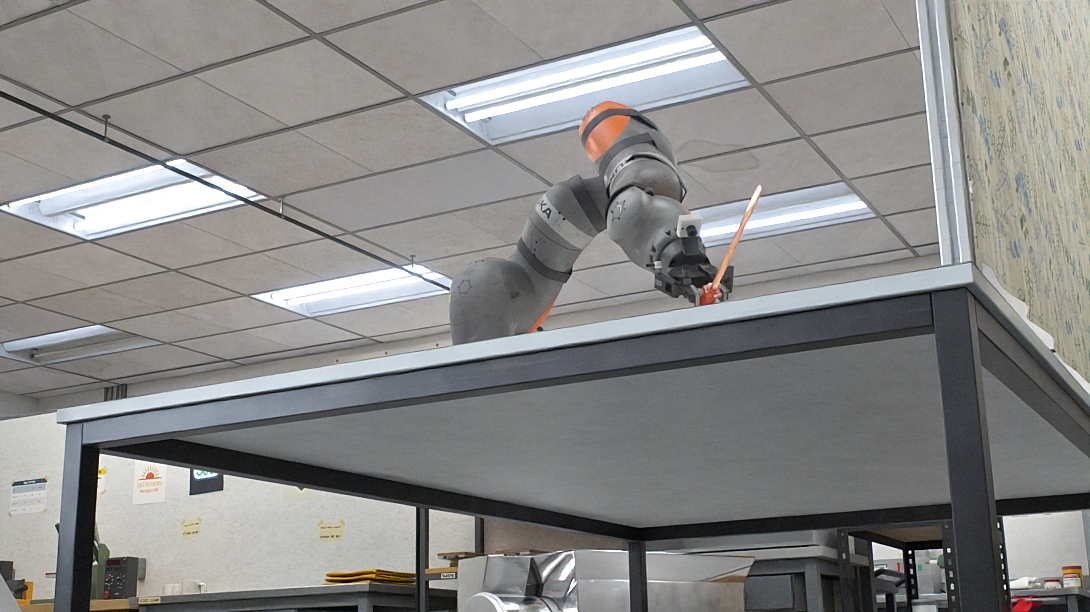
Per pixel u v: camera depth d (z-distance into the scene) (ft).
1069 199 6.750
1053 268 5.898
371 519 19.045
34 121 17.899
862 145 19.357
